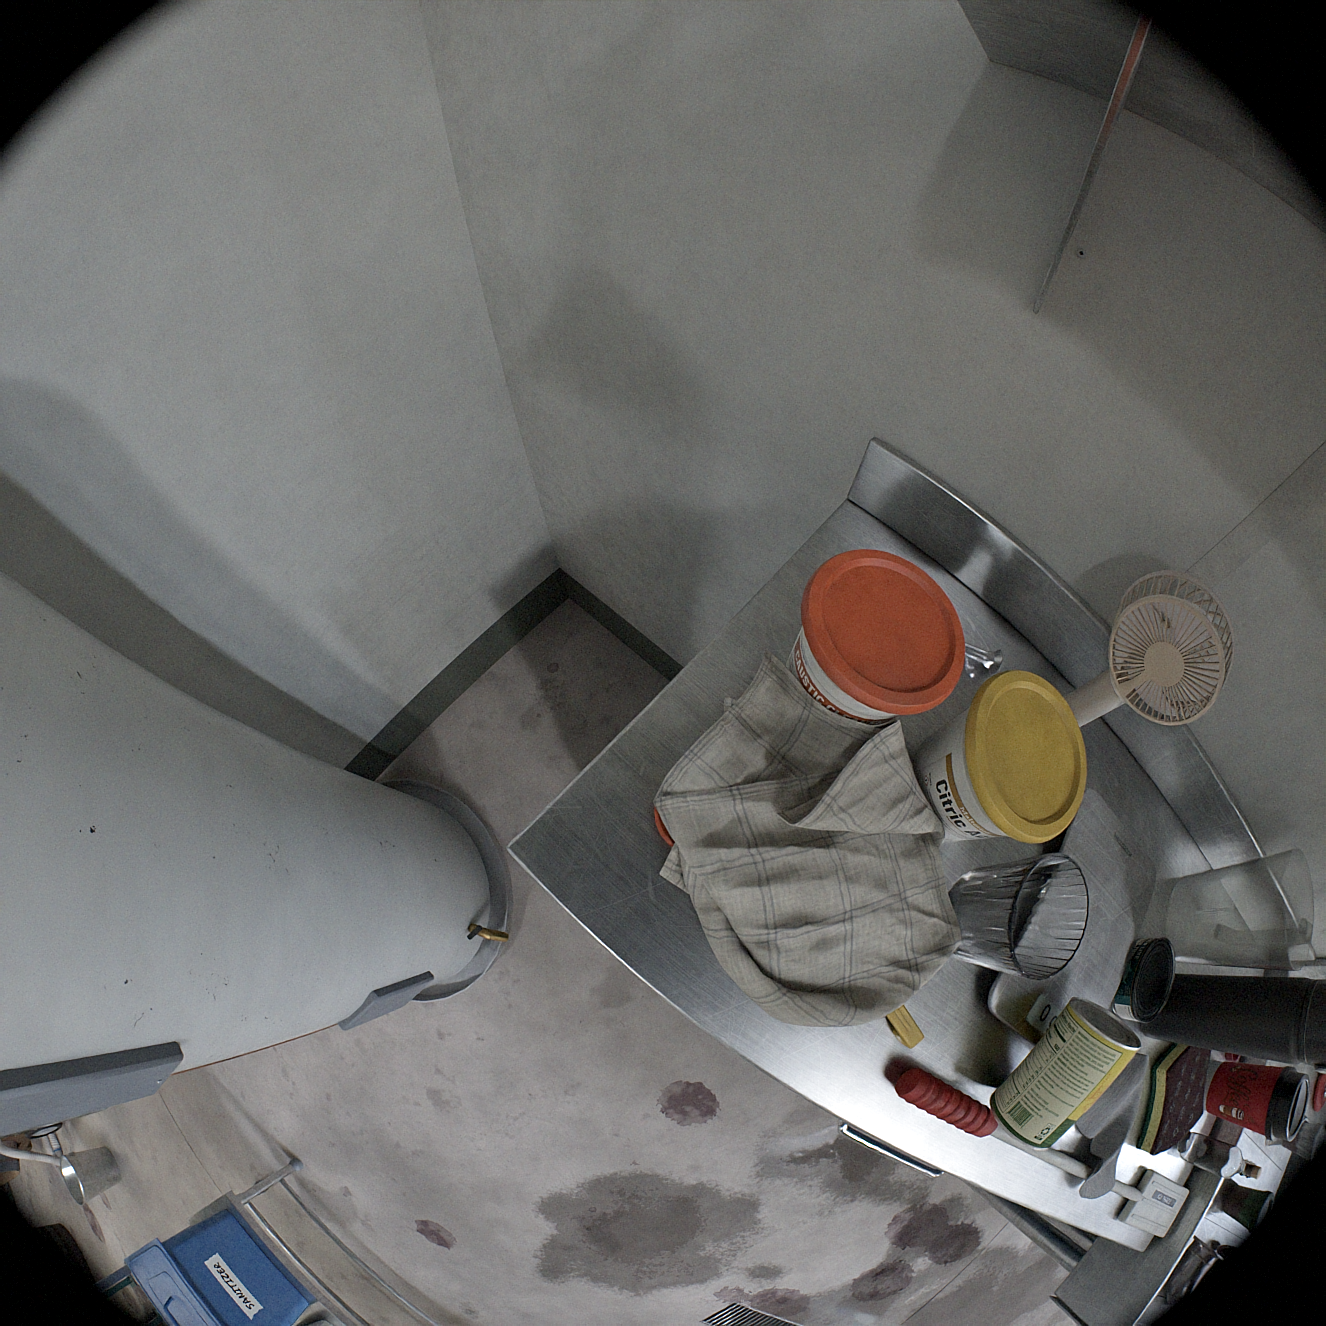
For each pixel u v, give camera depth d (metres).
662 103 0.173
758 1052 0.225
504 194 0.346
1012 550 0.303
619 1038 0.892
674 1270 0.494
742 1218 0.594
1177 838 0.237
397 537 0.778
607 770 0.313
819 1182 0.634
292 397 0.438
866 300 0.251
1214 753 0.193
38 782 0.108
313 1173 0.565
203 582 0.480
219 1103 0.612
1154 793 0.264
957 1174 0.145
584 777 0.312
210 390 0.326
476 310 0.564
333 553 0.678
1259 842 0.145
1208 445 0.108
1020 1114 0.131
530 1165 0.700
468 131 0.262
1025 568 0.302
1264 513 0.088
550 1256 0.520
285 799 0.442
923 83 0.073
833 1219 0.552
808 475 0.448
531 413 0.752
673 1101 0.805
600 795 0.306
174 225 0.136
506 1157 0.708
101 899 0.136
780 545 0.567
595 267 0.392
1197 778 0.211
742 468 0.513
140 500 0.320
